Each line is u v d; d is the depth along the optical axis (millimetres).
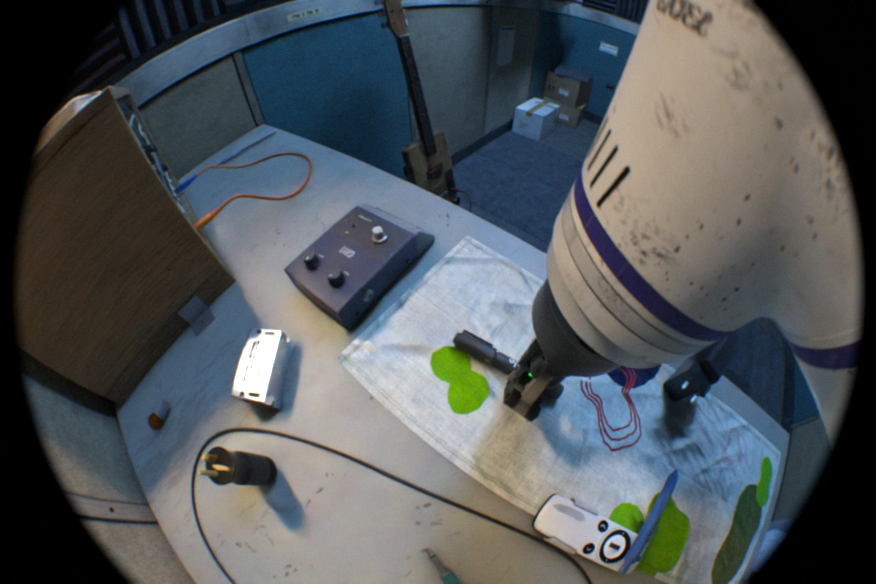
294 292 360
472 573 184
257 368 264
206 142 615
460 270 374
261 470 208
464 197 1608
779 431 201
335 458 249
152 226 225
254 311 344
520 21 1345
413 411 278
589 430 257
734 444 214
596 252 90
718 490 186
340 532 206
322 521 211
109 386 221
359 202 457
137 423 238
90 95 151
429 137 1034
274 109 737
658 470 220
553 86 2066
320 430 265
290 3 513
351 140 1077
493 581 178
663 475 216
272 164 553
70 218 125
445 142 1124
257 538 190
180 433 244
